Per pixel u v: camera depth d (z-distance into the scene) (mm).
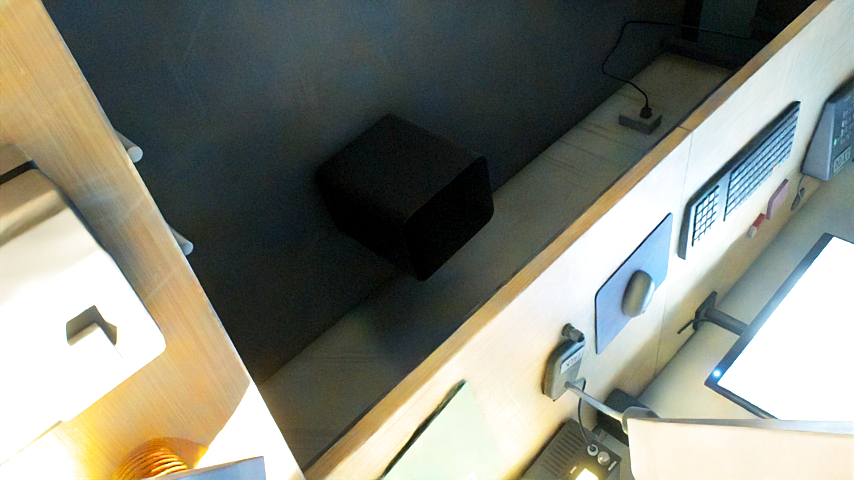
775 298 1509
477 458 1057
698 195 1280
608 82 2415
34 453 427
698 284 1555
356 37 1519
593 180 2163
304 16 1401
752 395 1353
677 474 105
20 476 427
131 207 401
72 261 311
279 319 1725
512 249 1999
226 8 1274
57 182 365
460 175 1661
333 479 800
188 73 1274
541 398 1166
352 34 1508
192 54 1264
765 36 2018
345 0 1457
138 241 414
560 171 2217
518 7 1881
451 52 1763
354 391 1726
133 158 486
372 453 839
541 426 1223
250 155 1449
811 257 1575
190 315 466
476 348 919
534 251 1981
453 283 1937
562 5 2023
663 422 108
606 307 1193
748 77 1223
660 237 1235
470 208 1696
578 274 1057
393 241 1500
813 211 1942
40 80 339
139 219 408
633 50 2445
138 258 419
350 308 1912
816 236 1876
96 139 370
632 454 126
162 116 1273
